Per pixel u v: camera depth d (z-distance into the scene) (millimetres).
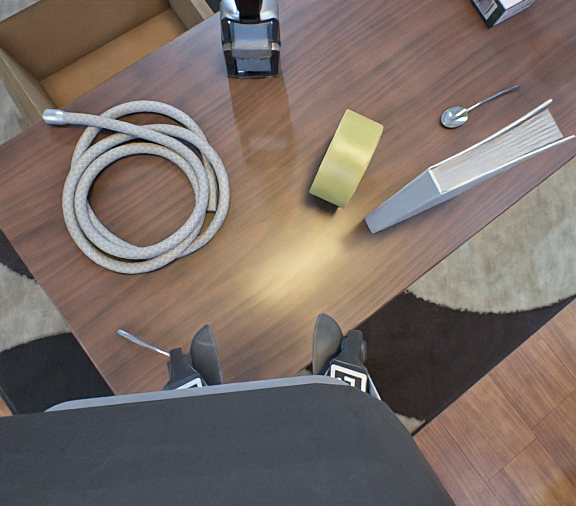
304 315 505
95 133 507
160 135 500
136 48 1108
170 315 494
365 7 568
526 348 1089
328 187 446
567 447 1062
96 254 480
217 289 502
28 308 1003
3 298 1002
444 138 551
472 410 1057
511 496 1035
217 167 497
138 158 516
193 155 502
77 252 496
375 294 515
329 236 521
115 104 524
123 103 525
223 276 505
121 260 498
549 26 585
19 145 508
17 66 941
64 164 509
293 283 510
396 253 524
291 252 515
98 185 508
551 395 1077
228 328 497
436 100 557
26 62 1000
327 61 553
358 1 569
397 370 1048
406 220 531
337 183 438
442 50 568
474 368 1063
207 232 496
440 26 573
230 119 532
